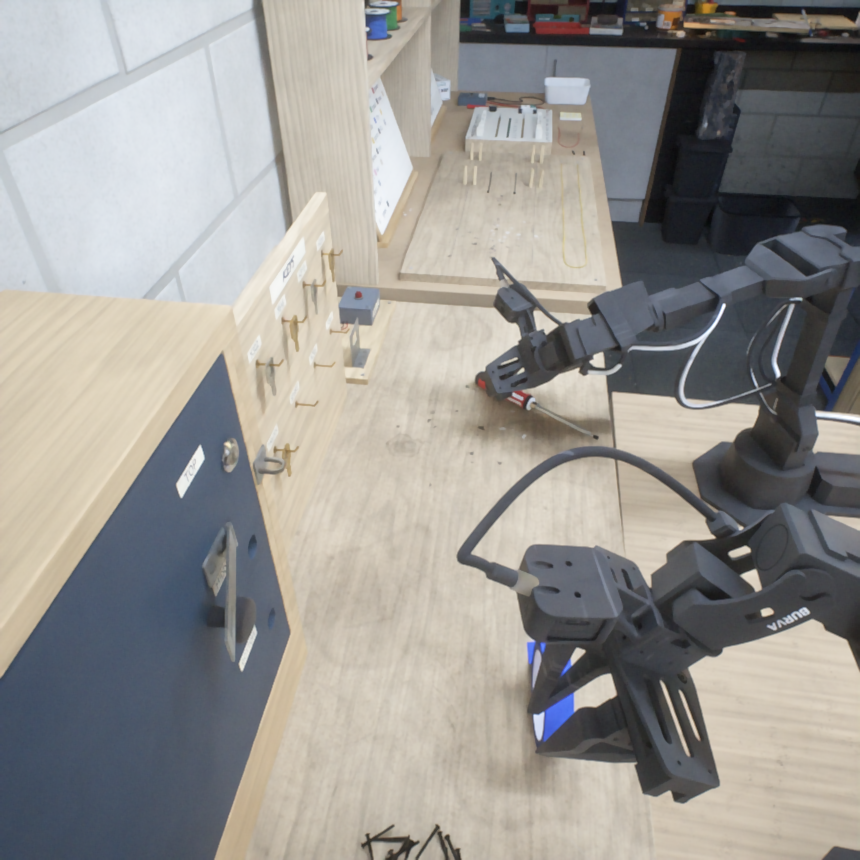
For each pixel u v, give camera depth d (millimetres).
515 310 889
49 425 336
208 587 430
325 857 553
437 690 664
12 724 259
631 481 1132
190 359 381
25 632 261
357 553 797
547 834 566
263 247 1164
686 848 710
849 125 3729
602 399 1024
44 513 291
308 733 632
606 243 1445
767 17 3451
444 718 643
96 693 314
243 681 511
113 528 316
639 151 3428
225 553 448
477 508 852
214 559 431
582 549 365
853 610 330
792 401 990
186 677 410
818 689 846
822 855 705
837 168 3879
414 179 1707
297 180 1188
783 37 3093
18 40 569
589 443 947
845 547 334
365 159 1147
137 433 331
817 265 794
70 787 300
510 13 3444
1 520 287
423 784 597
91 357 382
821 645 894
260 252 1152
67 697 292
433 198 1594
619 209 3684
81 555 293
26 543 278
